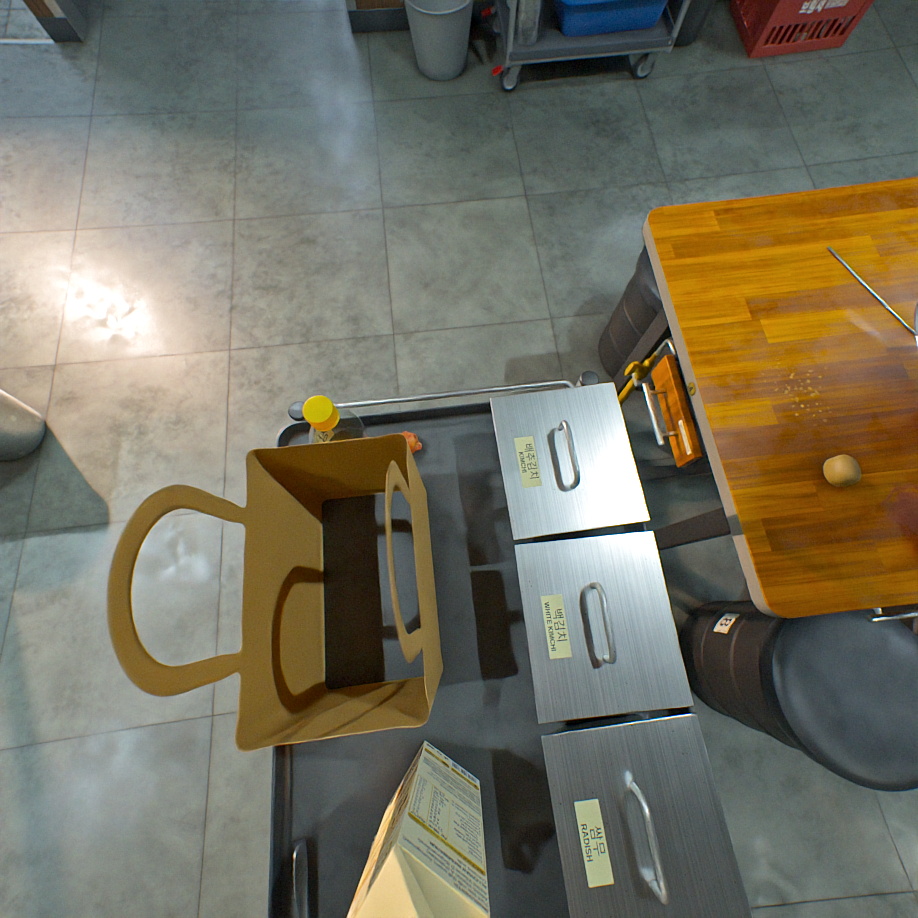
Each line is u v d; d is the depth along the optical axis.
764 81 2.031
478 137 1.925
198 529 1.407
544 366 1.595
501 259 1.735
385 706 0.383
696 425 0.917
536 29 1.843
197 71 2.017
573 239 1.767
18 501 1.430
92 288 1.673
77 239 1.738
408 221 1.786
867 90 2.011
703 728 1.253
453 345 1.618
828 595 0.672
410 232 1.770
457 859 0.313
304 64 2.042
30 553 1.381
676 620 1.338
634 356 1.145
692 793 0.400
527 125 1.948
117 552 0.222
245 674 0.332
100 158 1.860
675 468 1.430
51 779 1.207
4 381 1.554
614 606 0.447
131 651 0.225
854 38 2.107
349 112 1.960
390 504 0.247
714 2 1.975
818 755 0.856
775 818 1.193
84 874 1.148
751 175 1.870
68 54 2.029
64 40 2.042
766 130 1.944
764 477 0.726
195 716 1.251
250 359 1.592
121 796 1.195
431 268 1.719
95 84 1.981
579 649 0.435
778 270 0.850
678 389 0.872
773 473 0.729
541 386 0.648
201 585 1.356
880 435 0.750
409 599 0.531
